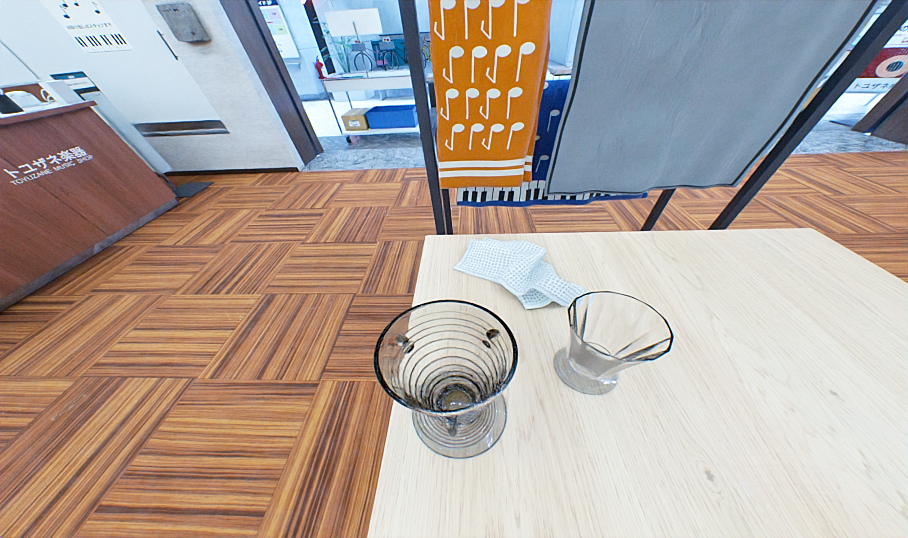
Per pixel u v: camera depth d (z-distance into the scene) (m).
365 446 0.873
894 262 1.366
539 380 0.383
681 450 0.313
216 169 2.737
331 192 2.319
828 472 0.291
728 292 0.485
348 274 1.508
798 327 0.425
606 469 0.303
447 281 0.543
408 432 0.341
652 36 0.490
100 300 1.452
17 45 2.066
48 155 1.578
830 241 0.575
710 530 0.263
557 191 0.746
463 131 0.623
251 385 1.048
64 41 2.038
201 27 1.895
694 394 0.358
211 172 2.761
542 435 0.331
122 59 2.110
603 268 0.548
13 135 1.460
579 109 0.588
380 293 1.385
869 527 0.259
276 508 0.768
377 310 1.301
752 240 0.590
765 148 0.619
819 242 0.574
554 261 0.572
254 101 2.256
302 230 1.881
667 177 0.695
